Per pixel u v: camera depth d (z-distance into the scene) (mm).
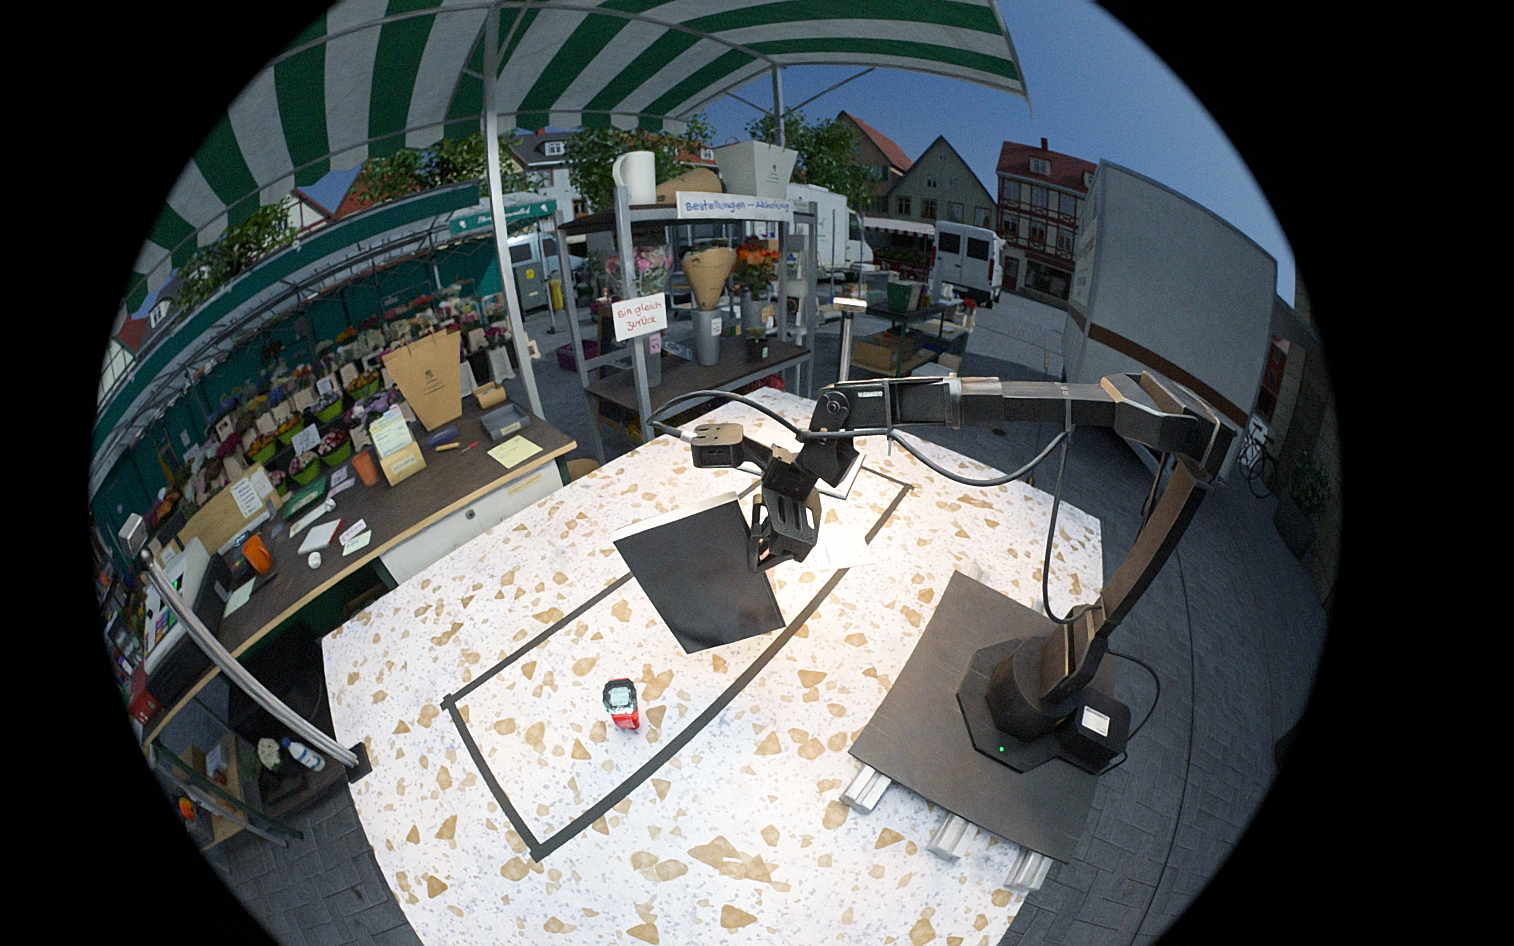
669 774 414
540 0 351
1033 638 383
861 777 361
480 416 1164
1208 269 762
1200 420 115
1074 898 355
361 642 534
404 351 1061
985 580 577
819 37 670
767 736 453
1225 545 1301
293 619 943
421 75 458
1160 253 1113
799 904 265
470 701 479
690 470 957
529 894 260
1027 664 357
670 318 6208
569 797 380
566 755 428
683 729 466
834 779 395
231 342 2761
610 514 835
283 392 2670
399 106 552
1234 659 635
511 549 755
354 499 815
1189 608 1077
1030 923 370
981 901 207
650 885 292
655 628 602
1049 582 595
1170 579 1295
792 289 1910
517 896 254
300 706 673
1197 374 1268
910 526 760
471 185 2614
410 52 312
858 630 577
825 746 433
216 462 1862
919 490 856
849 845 320
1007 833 249
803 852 321
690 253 1315
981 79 560
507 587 671
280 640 834
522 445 964
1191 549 1413
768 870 306
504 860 292
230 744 441
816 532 349
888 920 226
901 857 293
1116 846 424
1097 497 2004
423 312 4126
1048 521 734
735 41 817
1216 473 113
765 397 1294
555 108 1101
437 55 403
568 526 808
